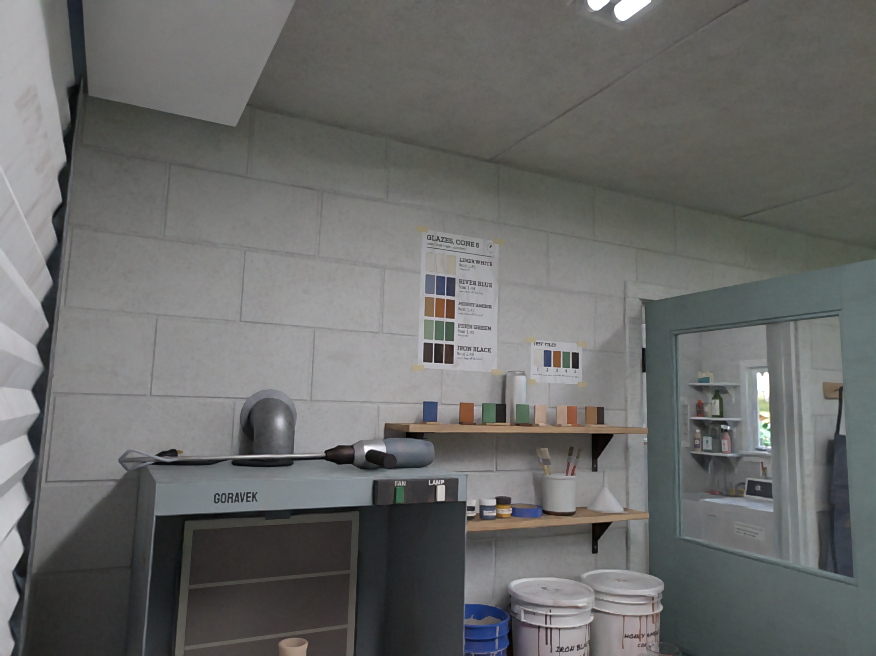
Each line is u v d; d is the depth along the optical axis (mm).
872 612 1574
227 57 912
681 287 2482
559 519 1901
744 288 1985
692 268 2521
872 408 1613
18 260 668
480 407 2015
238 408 1680
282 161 1804
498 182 2137
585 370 2223
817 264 2897
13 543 830
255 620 1493
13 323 680
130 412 1563
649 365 2328
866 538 1601
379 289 1899
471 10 1334
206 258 1682
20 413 718
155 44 884
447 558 1396
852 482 1643
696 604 2054
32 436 928
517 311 2118
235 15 812
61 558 1467
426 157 2020
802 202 2454
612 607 1892
